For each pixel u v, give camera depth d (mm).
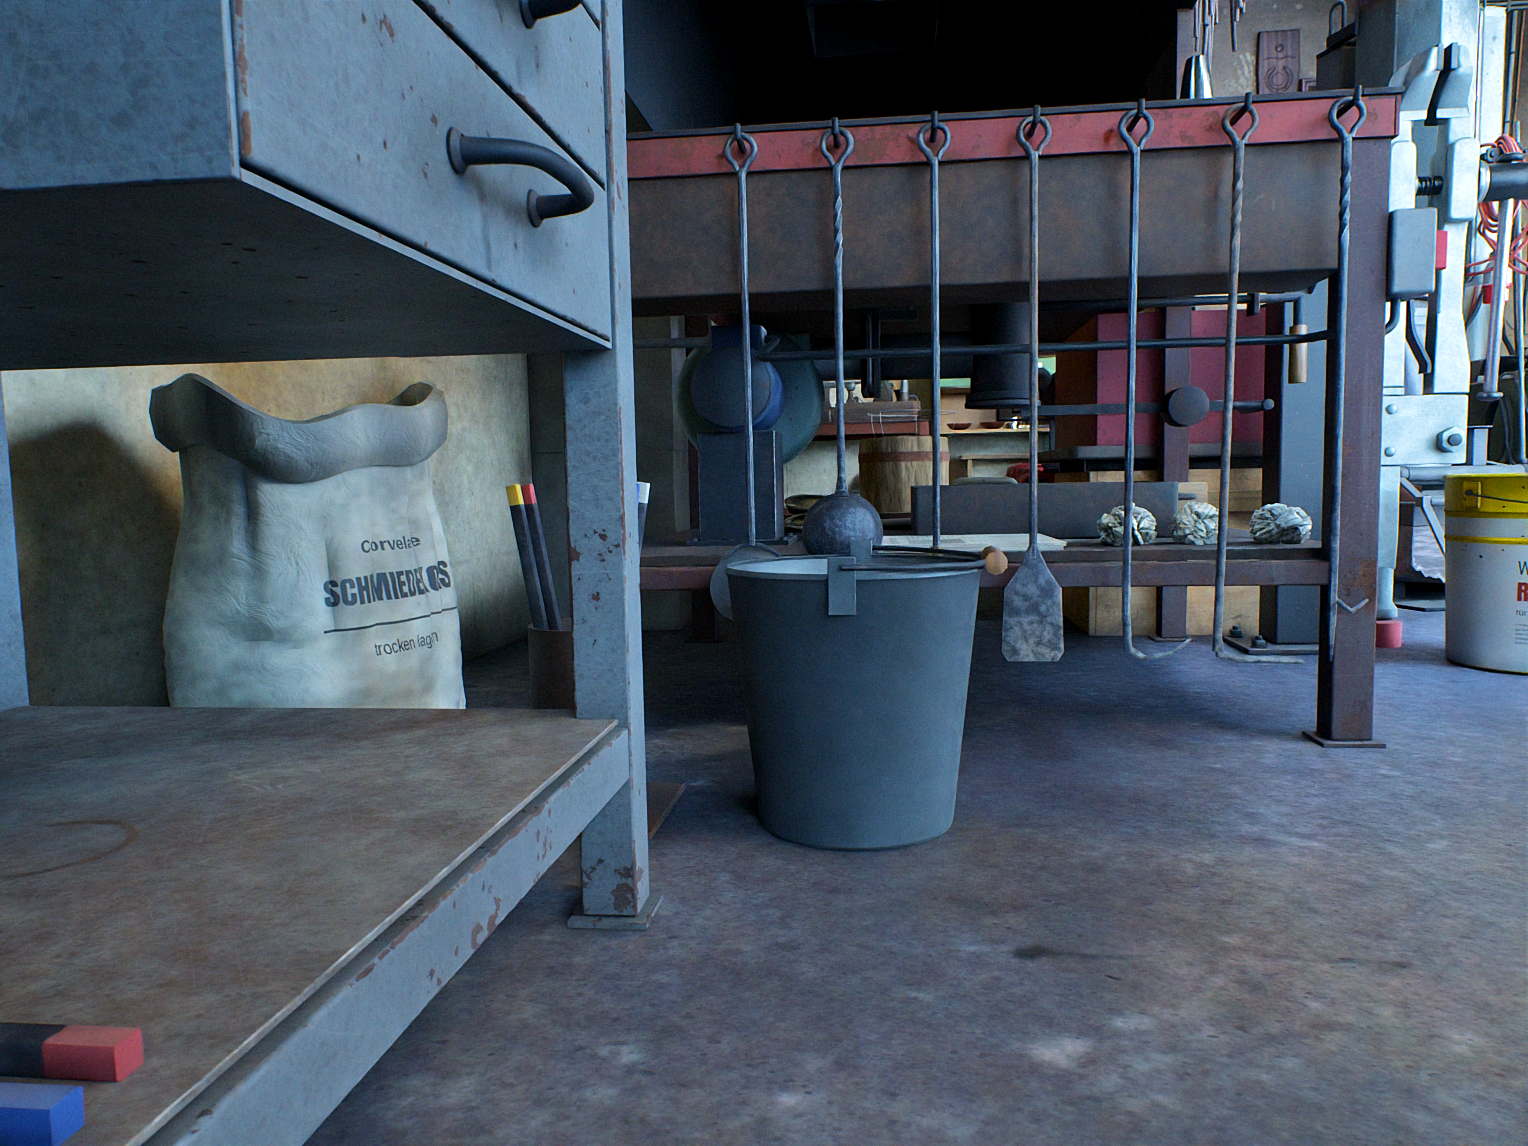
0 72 347
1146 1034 662
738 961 774
